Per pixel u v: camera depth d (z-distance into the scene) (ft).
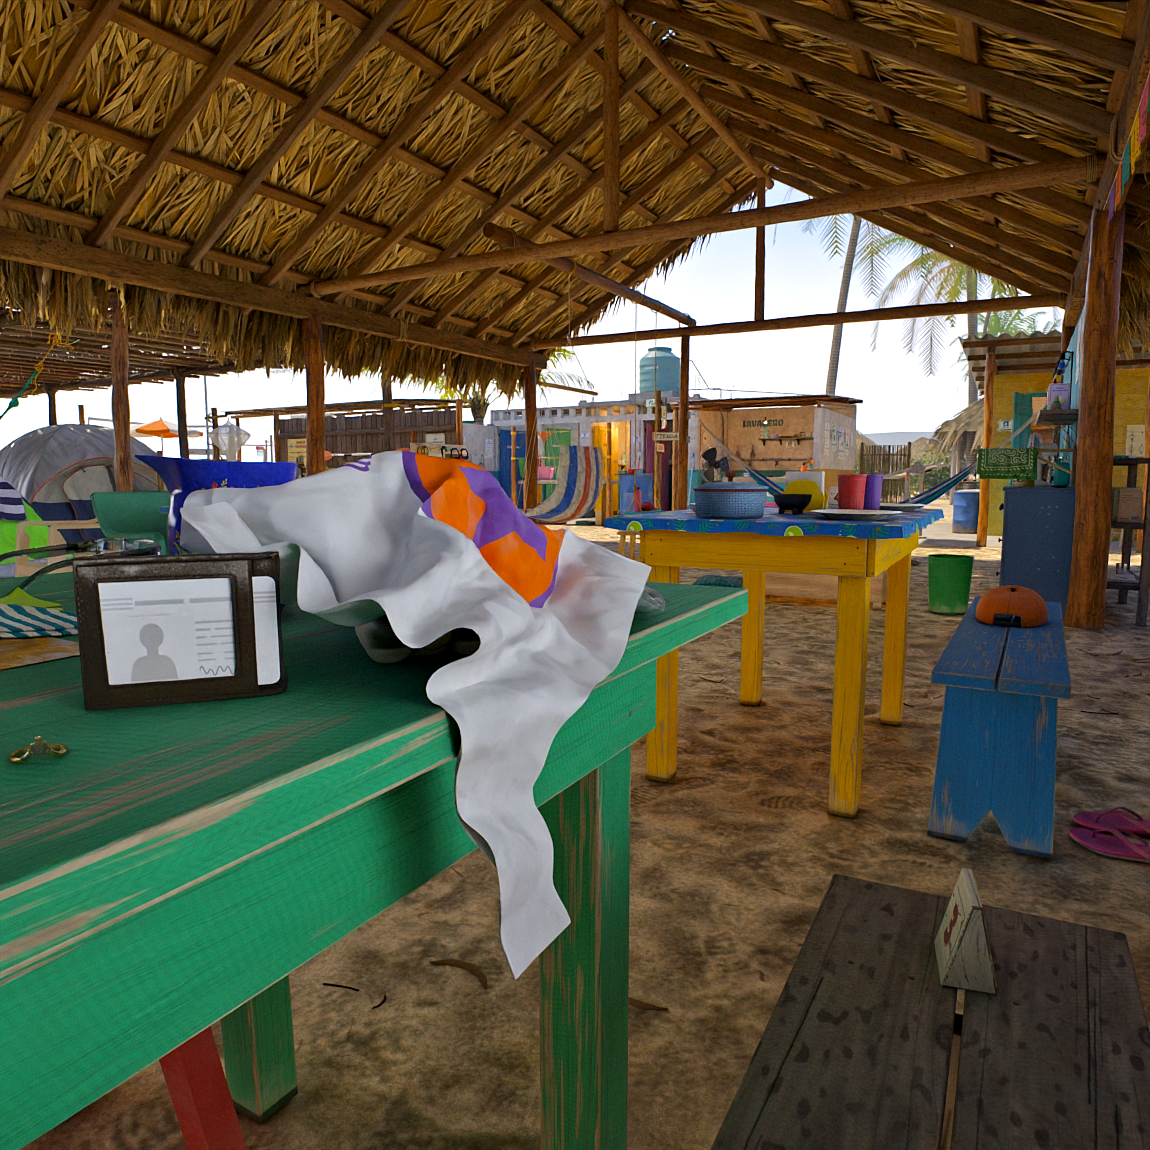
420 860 1.503
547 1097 2.536
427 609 1.249
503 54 18.447
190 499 1.407
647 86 21.660
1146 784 7.159
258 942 1.176
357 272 22.943
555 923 1.438
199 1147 2.900
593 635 1.633
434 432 40.471
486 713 1.246
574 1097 2.481
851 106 18.340
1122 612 16.455
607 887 2.396
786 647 13.214
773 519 6.621
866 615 6.351
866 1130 1.623
